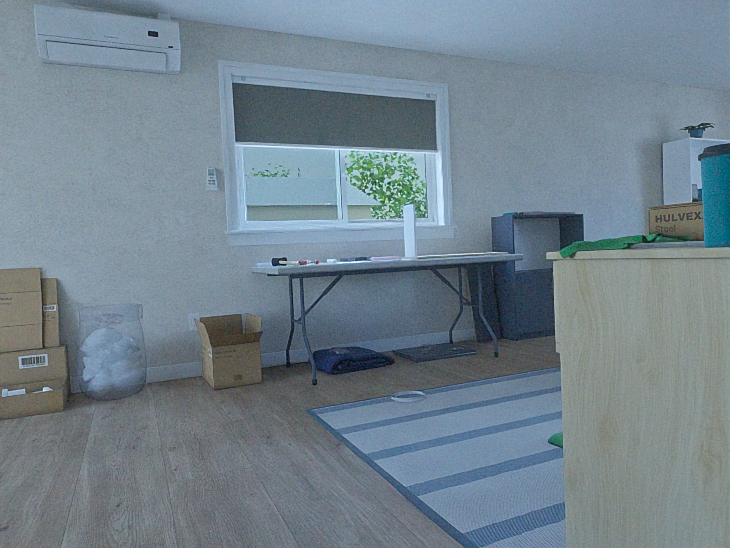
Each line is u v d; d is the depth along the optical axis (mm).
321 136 4056
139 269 3509
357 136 4166
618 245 1231
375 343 4220
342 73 4061
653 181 5533
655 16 3896
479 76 4604
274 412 2734
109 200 3428
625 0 3613
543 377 3176
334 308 4085
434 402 2763
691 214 1263
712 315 946
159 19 3363
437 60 4426
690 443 999
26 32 3224
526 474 1847
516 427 2327
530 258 4849
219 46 3695
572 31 4102
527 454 2022
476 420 2446
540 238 4894
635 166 5419
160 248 3560
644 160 5472
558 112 4981
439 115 4443
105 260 3424
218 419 2659
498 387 2998
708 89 5872
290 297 3642
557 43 4335
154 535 1561
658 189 5567
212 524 1610
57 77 3295
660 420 1054
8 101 3192
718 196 949
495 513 1587
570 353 1262
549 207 4957
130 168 3475
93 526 1631
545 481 1785
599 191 5217
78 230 3358
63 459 2208
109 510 1732
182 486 1890
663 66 5038
